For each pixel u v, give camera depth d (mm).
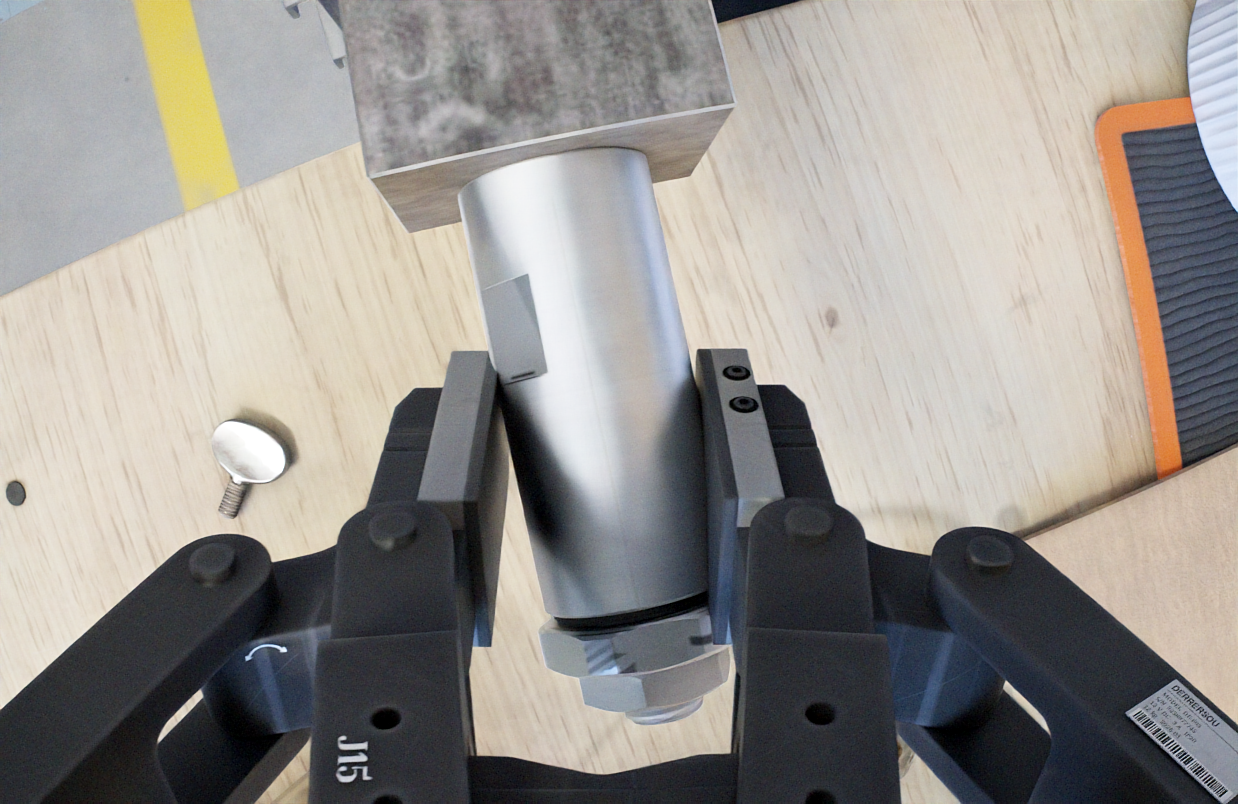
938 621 104
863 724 79
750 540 107
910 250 295
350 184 290
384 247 292
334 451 295
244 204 290
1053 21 292
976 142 294
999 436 299
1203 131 283
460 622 113
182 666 91
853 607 98
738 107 292
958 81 293
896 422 298
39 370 291
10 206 1164
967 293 297
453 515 116
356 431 295
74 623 296
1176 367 295
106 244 1171
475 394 134
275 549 296
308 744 300
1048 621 96
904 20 291
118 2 1151
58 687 87
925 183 294
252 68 1163
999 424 299
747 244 294
